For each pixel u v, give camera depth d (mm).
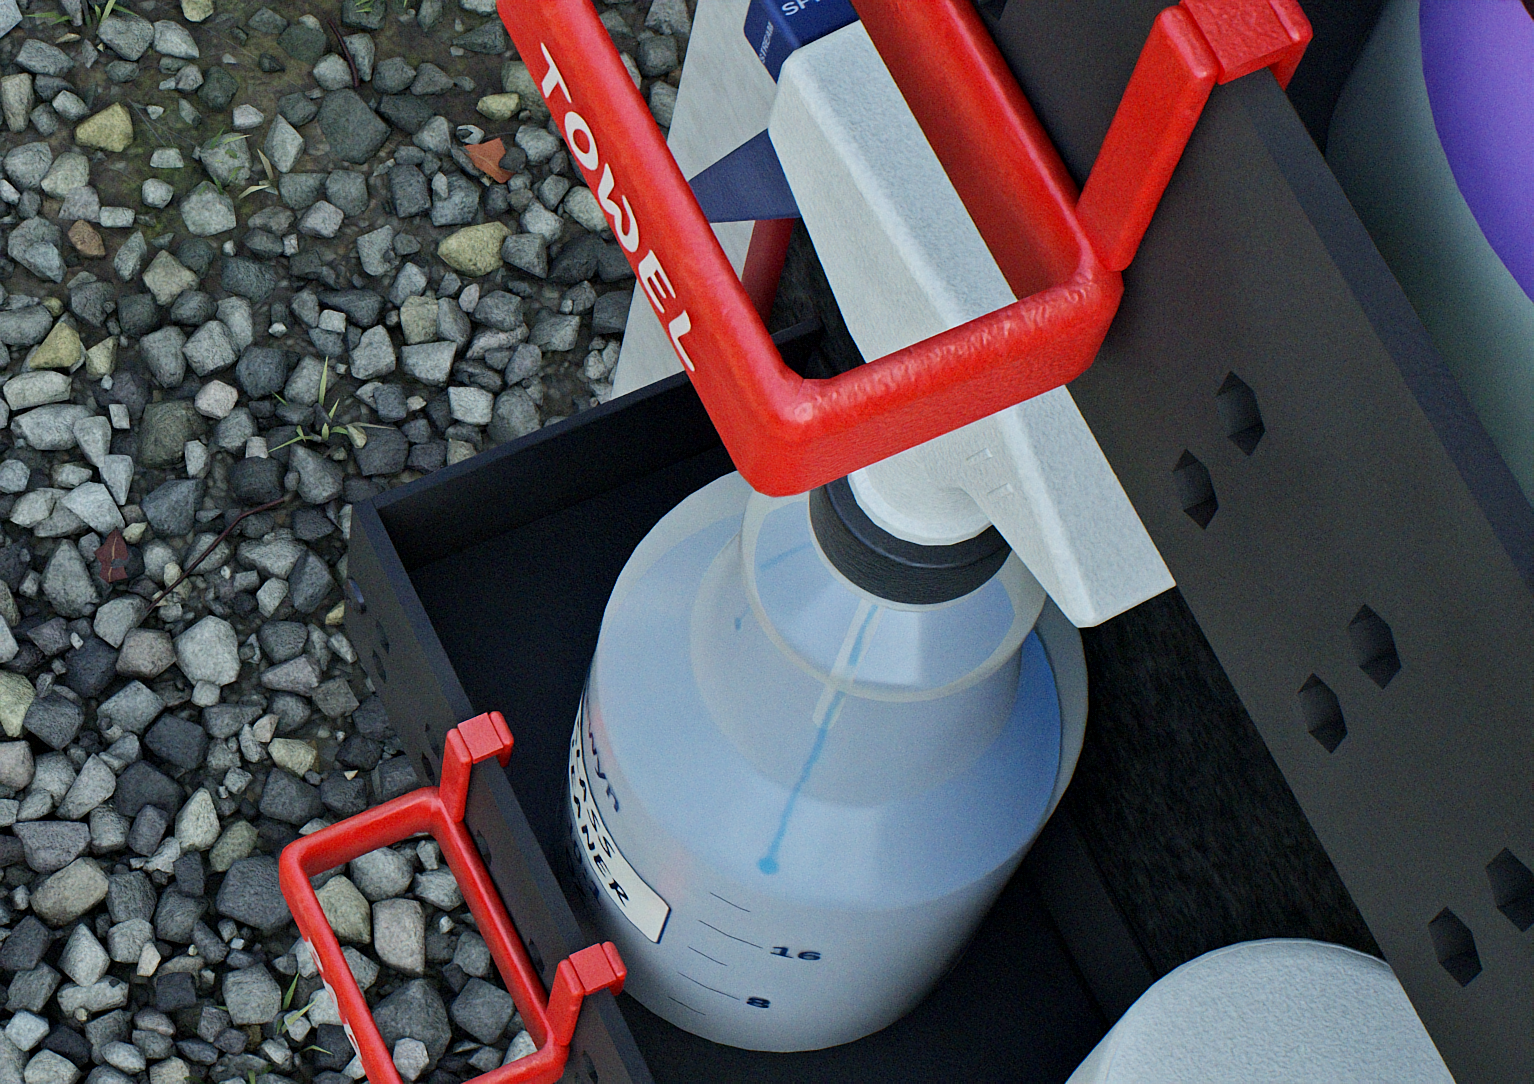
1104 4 395
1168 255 404
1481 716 376
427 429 1964
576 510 925
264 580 1950
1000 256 436
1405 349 365
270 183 2014
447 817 891
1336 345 375
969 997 882
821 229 646
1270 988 667
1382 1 431
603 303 1978
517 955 880
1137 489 436
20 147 2028
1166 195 398
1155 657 773
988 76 419
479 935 1884
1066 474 614
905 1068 877
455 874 907
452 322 1976
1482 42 363
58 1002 1880
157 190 2005
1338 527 390
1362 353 370
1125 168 396
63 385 1973
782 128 642
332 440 1970
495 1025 1859
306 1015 1880
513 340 1982
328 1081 1853
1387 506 378
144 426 1973
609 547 921
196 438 1970
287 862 891
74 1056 1867
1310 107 427
